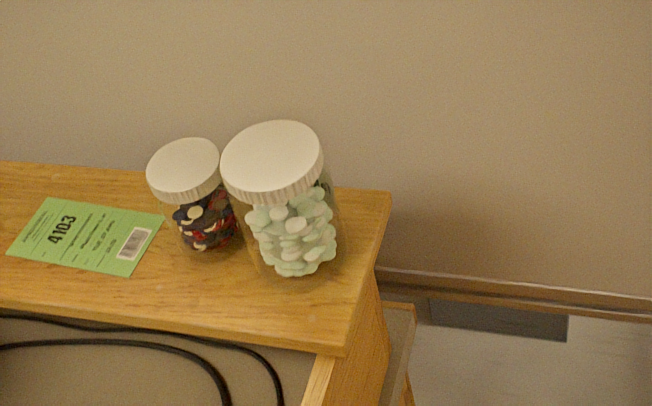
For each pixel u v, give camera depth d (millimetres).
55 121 1003
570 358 1659
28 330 1033
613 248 898
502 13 716
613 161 806
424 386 1679
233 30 815
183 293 772
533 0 699
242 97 881
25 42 913
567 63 736
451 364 1700
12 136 1050
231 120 913
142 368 960
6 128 1041
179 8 813
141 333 994
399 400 962
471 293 1063
